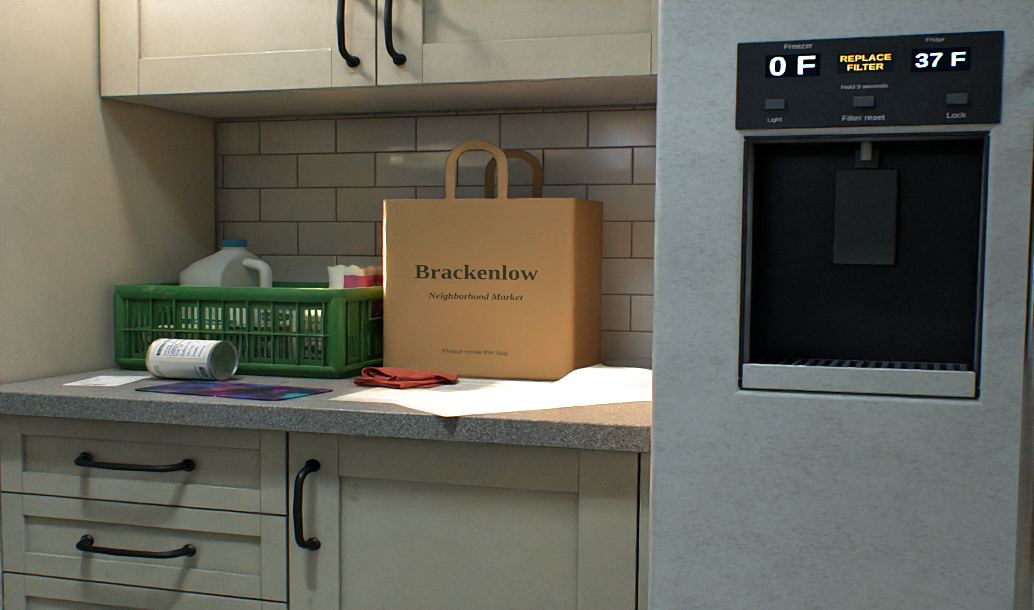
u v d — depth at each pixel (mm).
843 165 1244
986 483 1123
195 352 1775
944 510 1136
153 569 1647
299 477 1523
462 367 1870
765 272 1276
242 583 1604
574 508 1459
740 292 1183
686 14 1179
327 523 1558
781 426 1178
